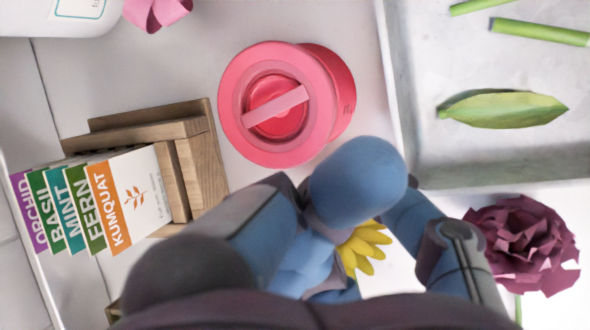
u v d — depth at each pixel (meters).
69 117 0.355
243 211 0.072
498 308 0.088
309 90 0.205
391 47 0.212
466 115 0.225
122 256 0.382
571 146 0.217
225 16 0.273
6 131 0.320
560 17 0.203
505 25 0.205
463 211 0.252
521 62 0.216
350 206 0.096
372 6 0.237
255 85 0.218
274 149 0.222
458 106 0.223
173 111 0.302
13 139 0.325
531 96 0.209
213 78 0.290
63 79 0.344
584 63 0.205
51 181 0.246
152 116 0.310
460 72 0.228
